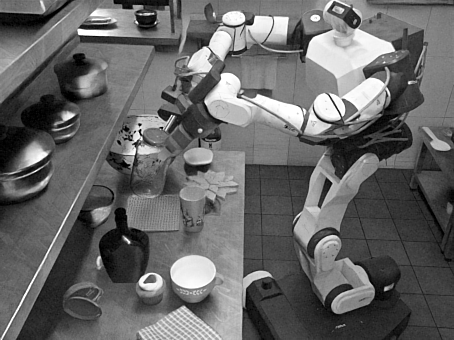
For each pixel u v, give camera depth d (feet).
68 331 3.933
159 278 4.150
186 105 4.164
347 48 4.782
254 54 10.031
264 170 11.207
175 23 10.200
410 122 10.735
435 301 7.983
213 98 3.819
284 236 9.251
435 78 10.194
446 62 10.012
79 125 3.914
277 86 10.382
